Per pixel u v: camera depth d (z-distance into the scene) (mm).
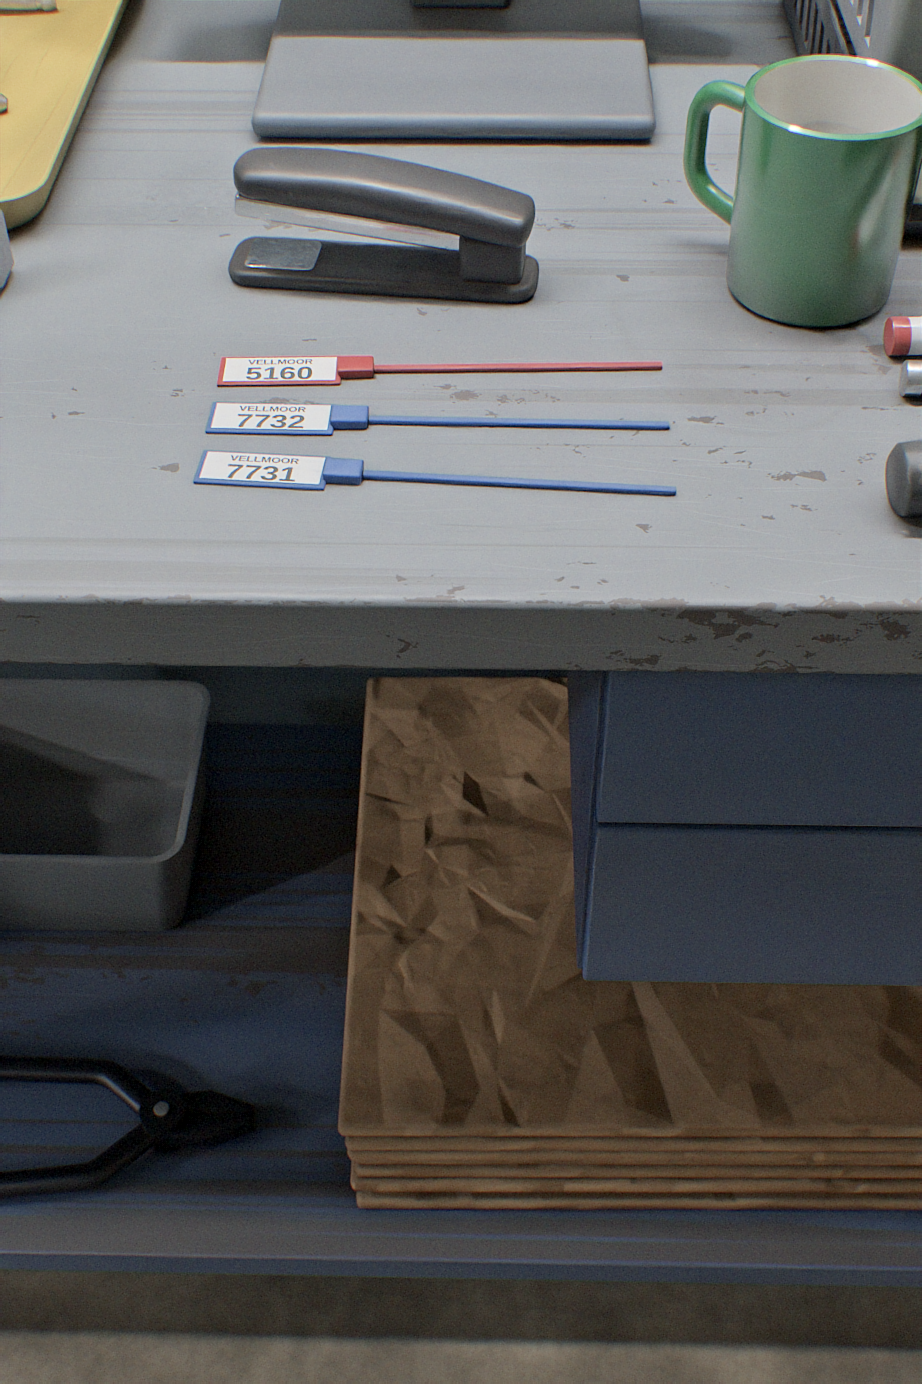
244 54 961
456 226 741
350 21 956
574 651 635
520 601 619
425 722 1432
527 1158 1170
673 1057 1190
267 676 1638
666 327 751
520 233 741
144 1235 1208
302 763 1543
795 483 668
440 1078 1178
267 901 1427
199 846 1471
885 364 729
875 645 629
